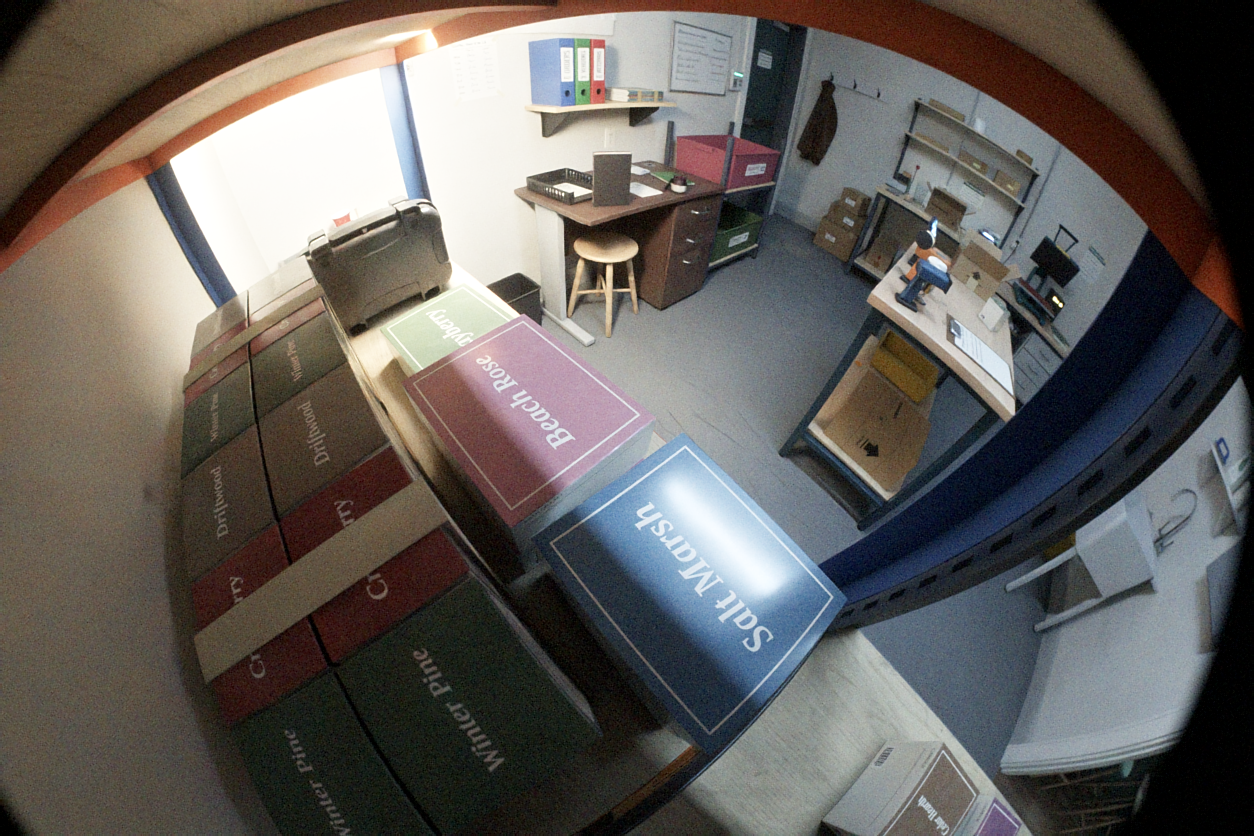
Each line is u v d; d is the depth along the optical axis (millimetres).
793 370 1905
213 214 565
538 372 345
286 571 144
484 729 112
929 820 105
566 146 1600
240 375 228
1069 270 902
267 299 292
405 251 532
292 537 156
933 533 191
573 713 117
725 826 200
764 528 253
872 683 260
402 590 144
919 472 1491
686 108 1787
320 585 142
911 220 2178
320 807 83
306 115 824
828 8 77
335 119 907
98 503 112
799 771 222
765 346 2016
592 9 167
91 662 58
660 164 1903
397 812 88
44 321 77
